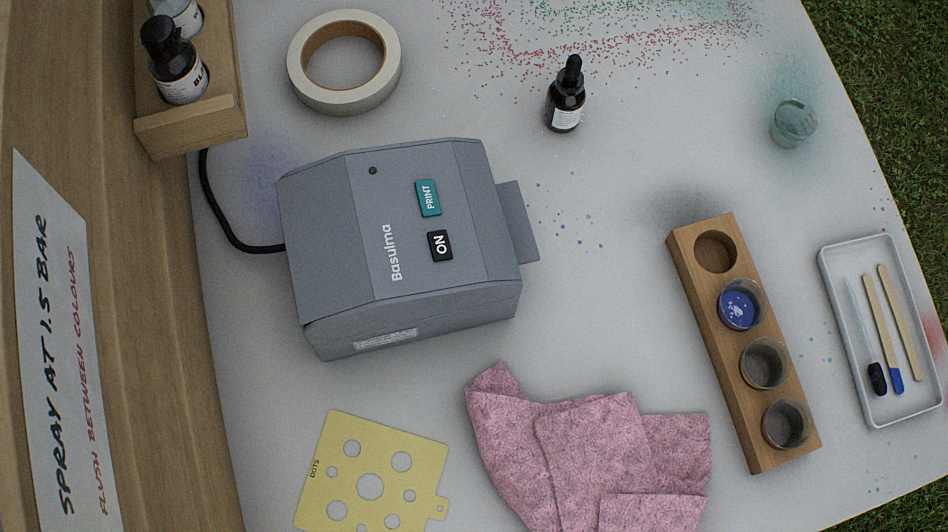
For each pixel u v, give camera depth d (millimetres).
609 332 668
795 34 778
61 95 400
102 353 395
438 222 578
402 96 737
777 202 713
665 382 655
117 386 416
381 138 722
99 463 351
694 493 605
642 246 694
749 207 710
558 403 641
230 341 656
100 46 490
